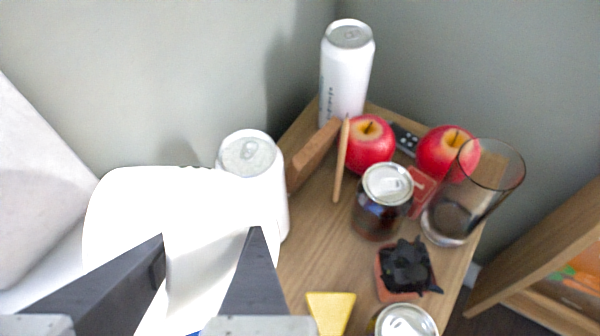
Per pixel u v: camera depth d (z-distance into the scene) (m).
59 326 0.076
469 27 0.506
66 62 0.254
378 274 0.404
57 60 0.248
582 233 0.492
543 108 0.534
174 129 0.387
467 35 0.516
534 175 0.634
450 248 0.455
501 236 0.809
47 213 0.272
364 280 0.435
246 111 0.501
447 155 0.450
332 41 0.426
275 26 0.469
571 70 0.474
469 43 0.523
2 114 0.214
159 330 0.130
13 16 0.213
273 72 0.518
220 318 0.078
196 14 0.340
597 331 0.630
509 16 0.467
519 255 0.686
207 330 0.074
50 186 0.264
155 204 0.131
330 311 0.388
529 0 0.441
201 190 0.147
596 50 0.441
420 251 0.401
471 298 0.853
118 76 0.296
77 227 0.299
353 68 0.431
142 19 0.292
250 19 0.416
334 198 0.486
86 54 0.264
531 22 0.458
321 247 0.459
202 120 0.423
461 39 0.525
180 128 0.395
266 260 0.116
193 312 0.137
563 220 0.572
